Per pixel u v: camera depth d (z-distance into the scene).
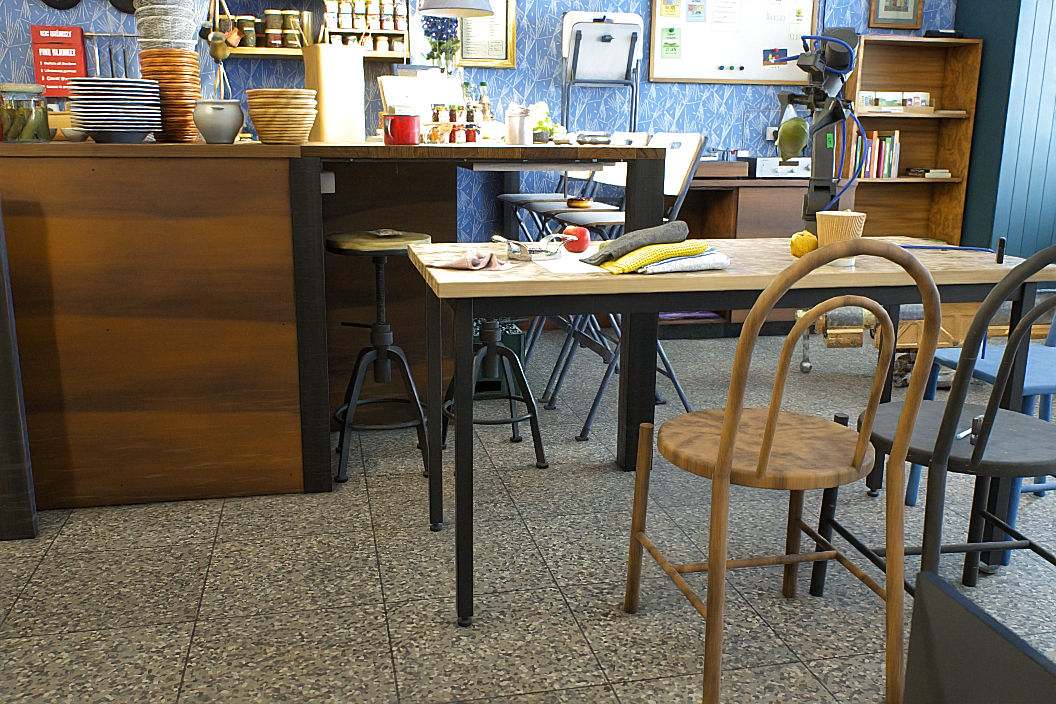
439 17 4.290
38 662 1.862
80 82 2.406
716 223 4.829
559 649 1.927
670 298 1.946
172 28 2.605
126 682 1.798
